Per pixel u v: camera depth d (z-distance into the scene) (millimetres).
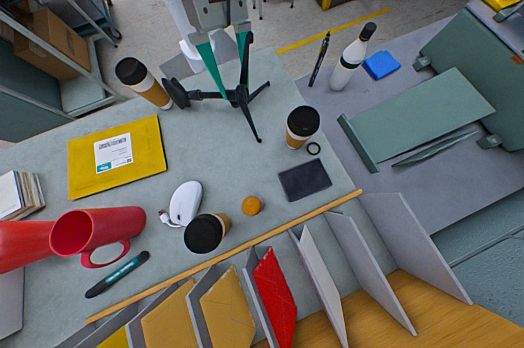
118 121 367
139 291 283
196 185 302
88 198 326
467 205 354
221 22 196
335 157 329
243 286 279
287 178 310
